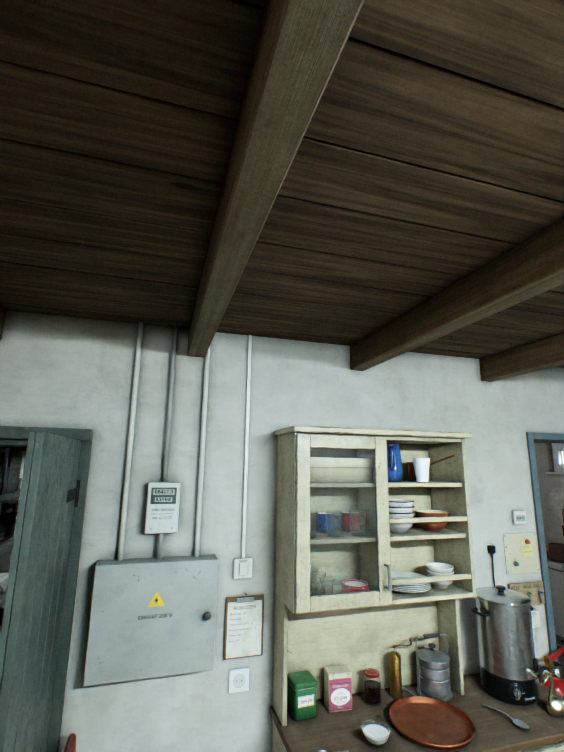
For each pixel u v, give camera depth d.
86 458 1.661
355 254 1.206
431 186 0.906
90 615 1.497
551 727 1.581
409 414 2.162
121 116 0.733
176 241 1.150
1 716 0.958
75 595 1.577
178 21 0.574
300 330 1.907
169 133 0.770
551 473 5.119
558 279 1.056
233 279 1.082
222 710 1.646
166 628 1.559
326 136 0.772
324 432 1.682
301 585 1.549
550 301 1.532
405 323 1.646
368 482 1.783
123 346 1.807
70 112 0.726
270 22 0.501
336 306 1.607
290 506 1.661
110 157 0.833
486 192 0.924
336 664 1.797
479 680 1.919
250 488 1.848
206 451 1.823
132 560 1.621
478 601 1.886
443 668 1.779
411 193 0.931
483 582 2.097
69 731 1.491
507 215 1.008
